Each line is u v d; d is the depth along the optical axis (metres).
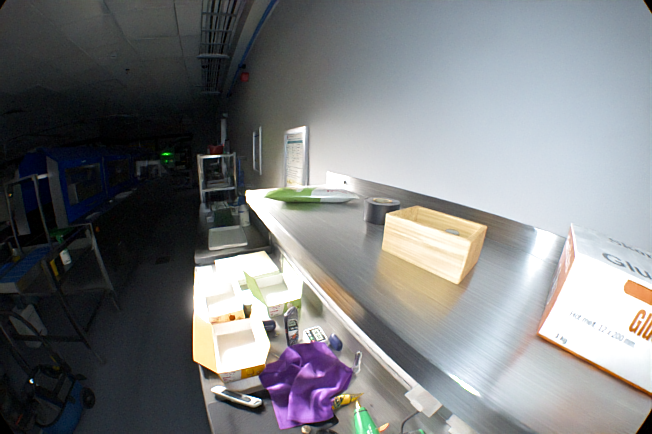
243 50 1.586
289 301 0.800
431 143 0.350
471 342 0.106
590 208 0.134
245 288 0.944
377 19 0.382
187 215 4.706
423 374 0.104
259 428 0.348
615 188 0.099
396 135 0.419
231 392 0.428
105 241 1.479
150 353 1.183
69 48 0.737
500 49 0.194
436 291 0.166
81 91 1.725
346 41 0.496
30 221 0.986
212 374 0.487
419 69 0.333
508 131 0.225
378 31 0.391
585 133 0.126
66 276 0.790
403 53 0.353
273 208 0.403
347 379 0.516
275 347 0.633
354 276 0.193
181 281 2.241
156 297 1.868
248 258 1.146
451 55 0.269
